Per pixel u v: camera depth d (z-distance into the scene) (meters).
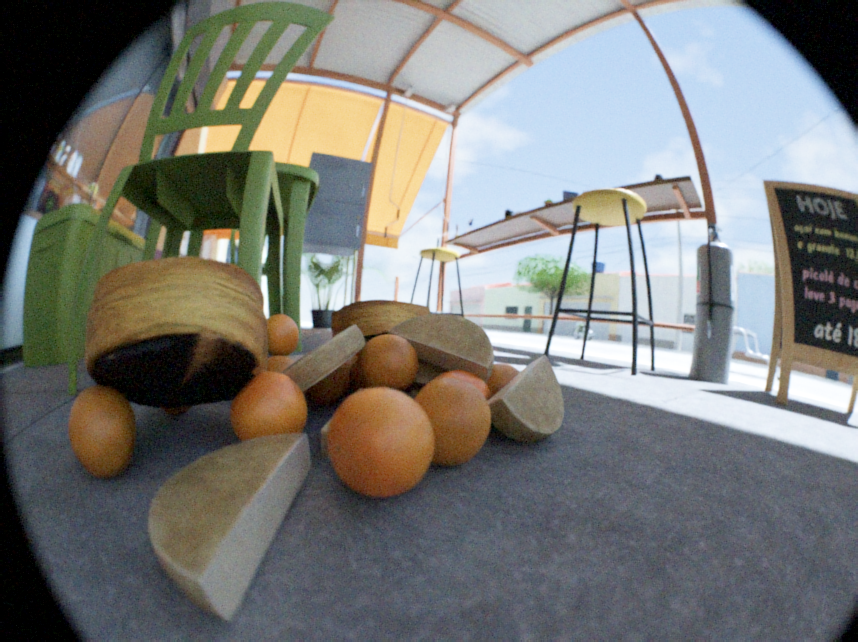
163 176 0.252
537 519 0.152
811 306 0.391
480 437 0.200
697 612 0.063
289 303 0.856
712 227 0.818
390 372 0.285
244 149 0.304
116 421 0.088
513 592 0.098
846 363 0.260
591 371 0.907
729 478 0.172
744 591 0.059
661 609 0.073
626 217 0.795
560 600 0.091
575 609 0.085
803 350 0.420
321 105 2.129
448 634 0.075
